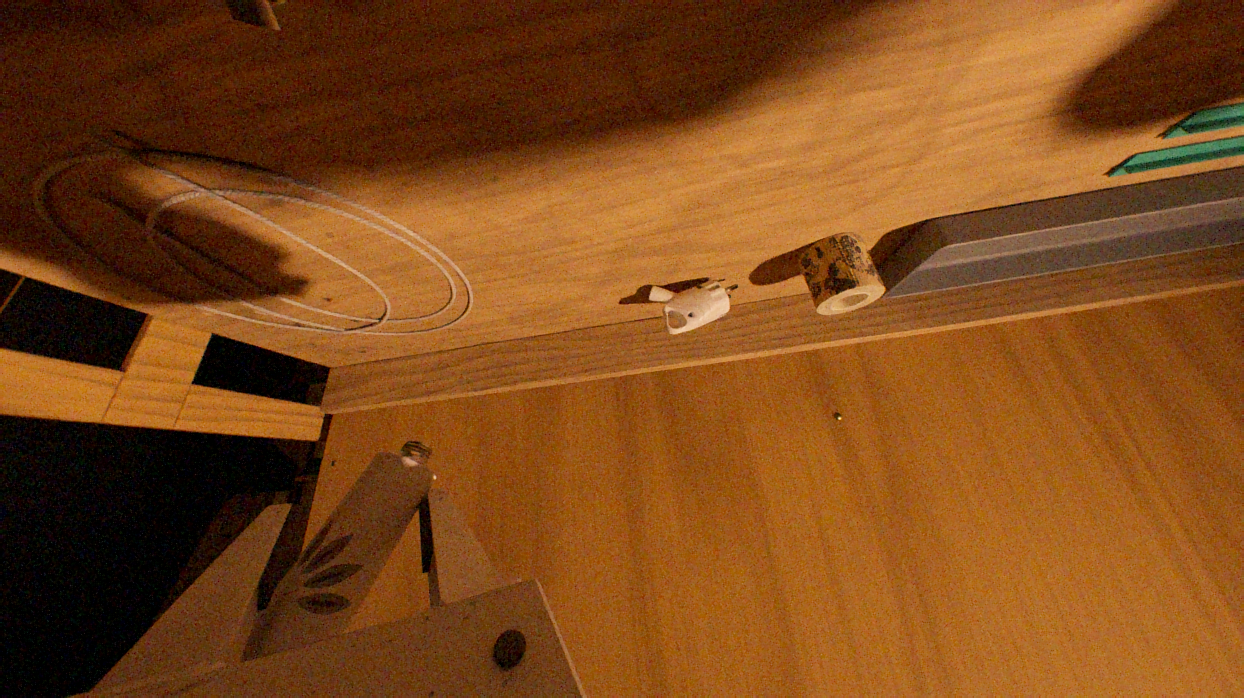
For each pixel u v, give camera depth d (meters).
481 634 0.063
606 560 0.300
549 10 0.115
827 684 0.241
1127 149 0.197
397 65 0.126
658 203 0.208
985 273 0.297
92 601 0.794
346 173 0.167
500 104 0.144
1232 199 0.207
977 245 0.280
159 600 0.909
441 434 0.376
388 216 0.197
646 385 0.356
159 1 0.101
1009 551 0.251
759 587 0.272
